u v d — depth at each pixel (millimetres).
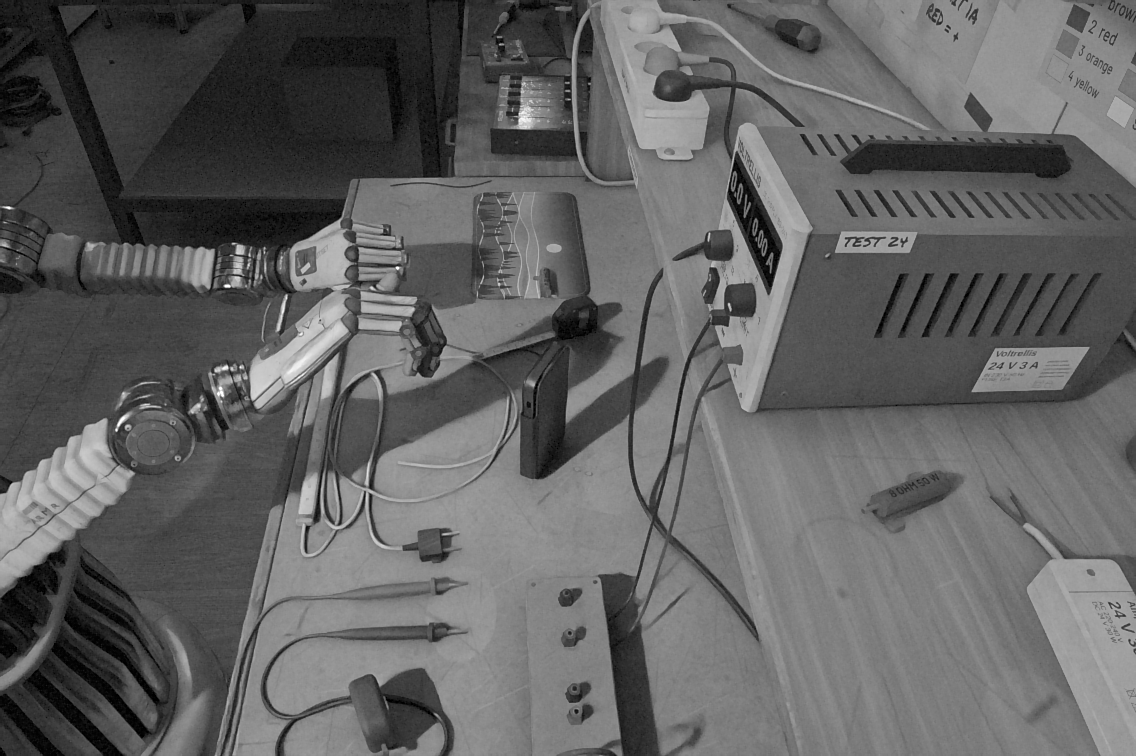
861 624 416
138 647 1108
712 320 546
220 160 2470
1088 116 645
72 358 2119
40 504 614
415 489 845
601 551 798
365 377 968
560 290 1108
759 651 724
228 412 651
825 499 477
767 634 412
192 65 3588
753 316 493
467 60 1704
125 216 2350
